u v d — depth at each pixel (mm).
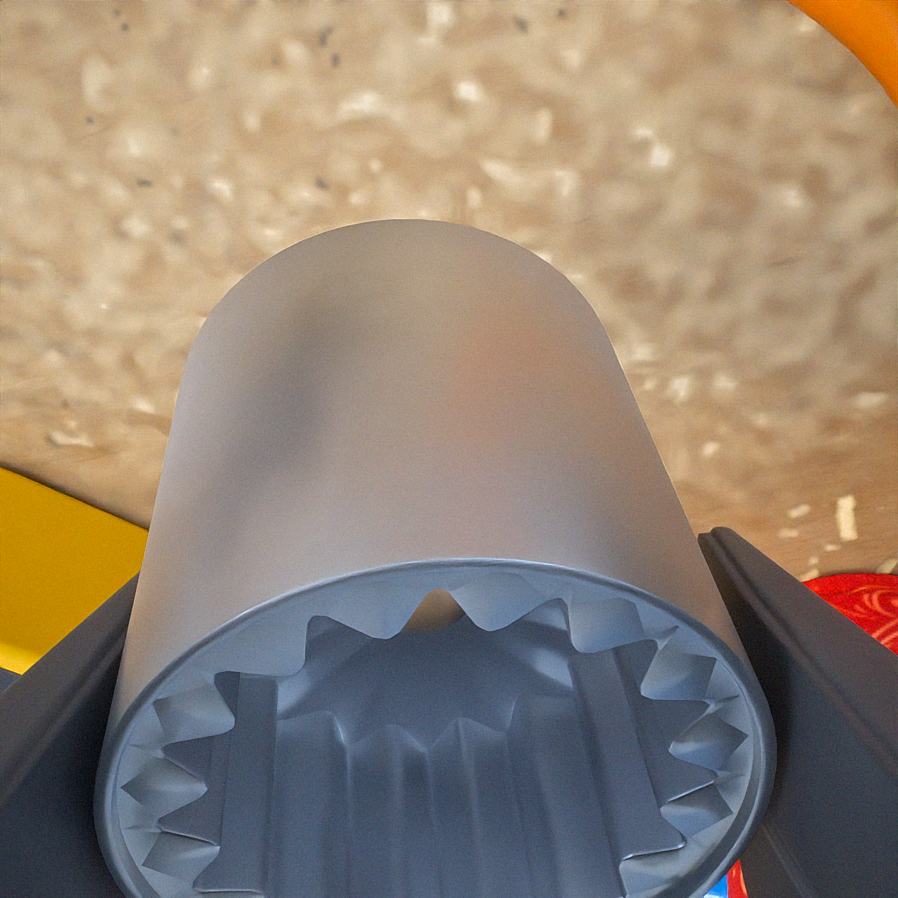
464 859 91
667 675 71
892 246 168
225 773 82
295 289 95
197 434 86
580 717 95
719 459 202
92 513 217
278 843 90
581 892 85
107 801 71
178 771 72
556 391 82
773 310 178
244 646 67
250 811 86
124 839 75
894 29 137
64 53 155
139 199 171
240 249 176
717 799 79
